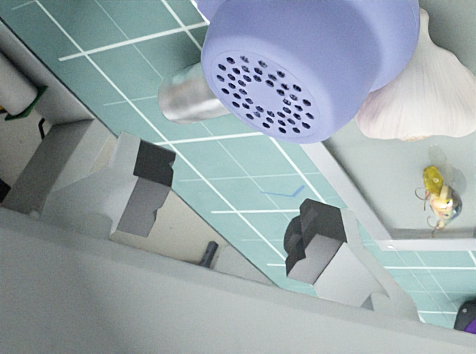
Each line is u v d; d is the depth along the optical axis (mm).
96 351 82
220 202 523
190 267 108
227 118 418
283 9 216
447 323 637
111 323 88
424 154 418
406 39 250
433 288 571
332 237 156
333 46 220
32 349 76
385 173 447
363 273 152
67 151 1722
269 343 103
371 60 240
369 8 234
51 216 106
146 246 3148
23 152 2596
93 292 90
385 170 444
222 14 225
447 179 436
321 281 161
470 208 461
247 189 493
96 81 416
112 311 89
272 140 428
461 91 298
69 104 1749
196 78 335
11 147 2586
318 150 424
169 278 102
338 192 464
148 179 132
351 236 161
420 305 612
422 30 300
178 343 92
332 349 111
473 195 446
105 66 399
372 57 240
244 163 461
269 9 216
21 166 2725
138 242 3130
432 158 420
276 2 218
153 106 426
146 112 434
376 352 117
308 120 238
